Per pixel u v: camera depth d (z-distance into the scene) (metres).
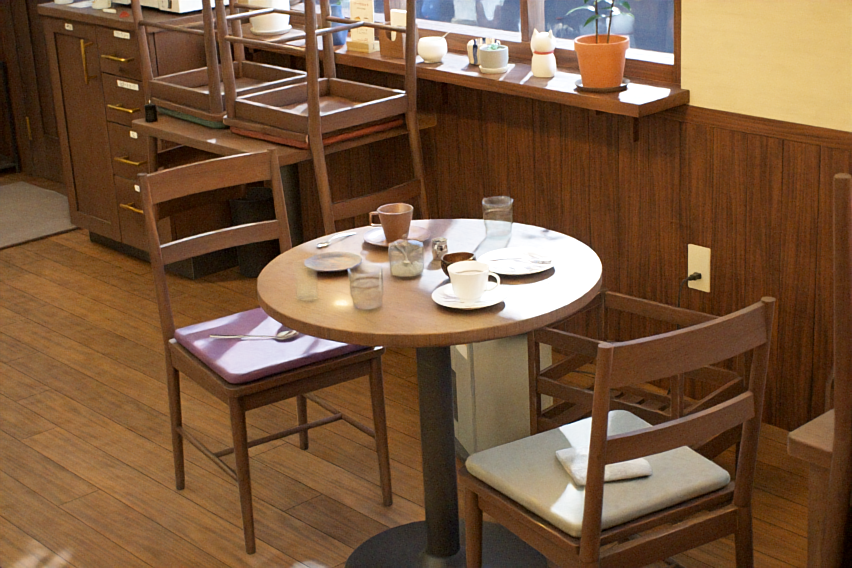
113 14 5.119
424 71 4.282
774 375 3.887
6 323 4.943
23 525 3.626
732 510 2.718
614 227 4.168
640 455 2.510
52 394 4.369
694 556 3.336
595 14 3.851
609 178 4.134
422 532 3.455
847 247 2.045
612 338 4.287
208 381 3.447
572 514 2.631
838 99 3.533
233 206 5.182
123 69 5.105
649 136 3.988
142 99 5.065
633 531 2.644
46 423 4.179
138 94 5.076
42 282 5.315
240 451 3.357
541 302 2.882
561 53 4.189
